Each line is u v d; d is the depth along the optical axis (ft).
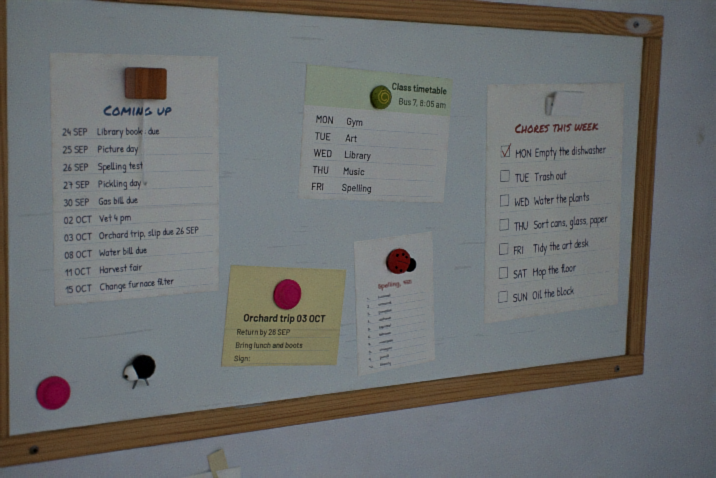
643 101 4.890
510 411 4.776
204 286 3.934
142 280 3.813
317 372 4.214
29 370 3.651
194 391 3.962
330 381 4.248
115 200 3.733
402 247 4.346
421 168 4.350
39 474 3.748
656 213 5.091
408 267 4.325
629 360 5.013
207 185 3.897
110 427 3.788
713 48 5.160
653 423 5.233
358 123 4.182
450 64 4.369
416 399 4.432
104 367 3.781
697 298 5.292
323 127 4.108
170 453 3.985
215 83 3.870
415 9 4.227
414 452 4.539
